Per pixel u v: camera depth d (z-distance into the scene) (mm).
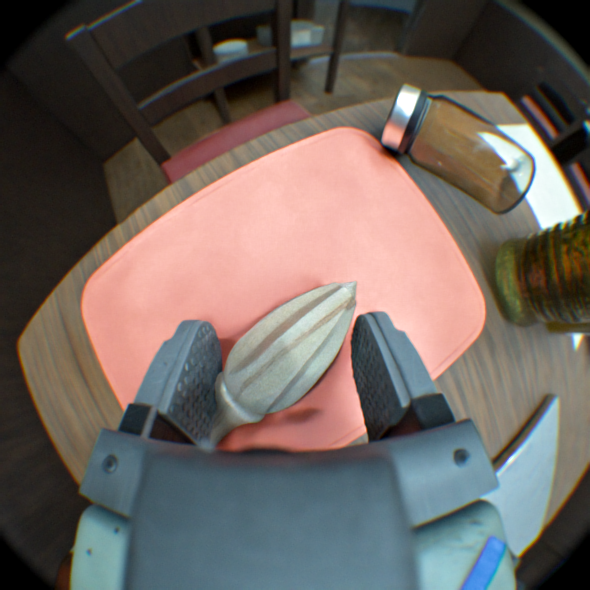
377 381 72
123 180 925
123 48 138
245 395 85
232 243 127
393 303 126
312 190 131
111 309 121
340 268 127
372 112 143
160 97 280
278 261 126
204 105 983
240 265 126
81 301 123
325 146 135
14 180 257
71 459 108
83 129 643
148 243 126
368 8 616
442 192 137
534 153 154
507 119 158
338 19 496
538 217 141
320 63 1051
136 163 936
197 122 967
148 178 927
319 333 88
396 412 55
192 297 123
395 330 76
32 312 288
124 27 102
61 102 411
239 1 151
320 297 96
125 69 514
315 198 131
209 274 125
